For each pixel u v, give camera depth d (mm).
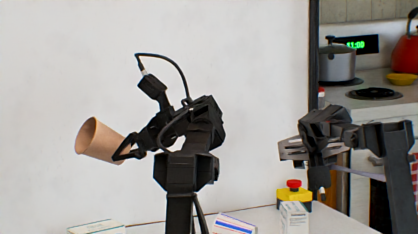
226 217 2567
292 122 2891
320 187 2276
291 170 2917
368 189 3425
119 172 2710
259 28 2796
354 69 3773
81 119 2638
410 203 1894
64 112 2615
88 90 2634
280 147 2352
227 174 2831
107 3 2612
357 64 4009
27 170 2601
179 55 2718
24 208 2617
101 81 2644
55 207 2649
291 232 2457
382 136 1902
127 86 2674
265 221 2769
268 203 2907
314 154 2298
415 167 3409
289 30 2836
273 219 2784
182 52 2720
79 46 2602
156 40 2681
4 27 2513
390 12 4128
